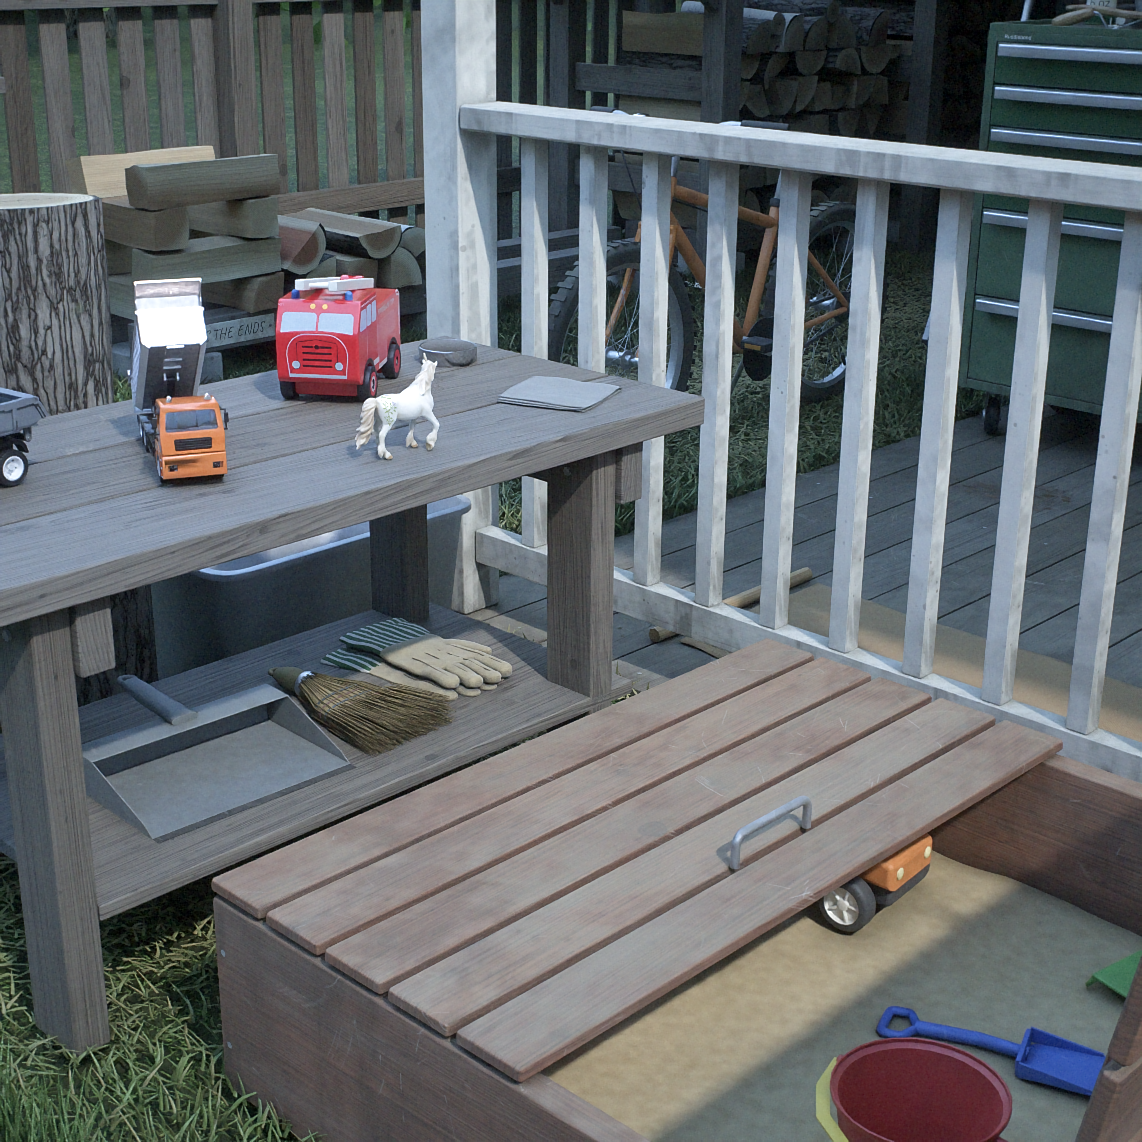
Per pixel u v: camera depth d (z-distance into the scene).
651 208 2.586
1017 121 3.881
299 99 5.557
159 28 5.140
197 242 4.486
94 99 5.046
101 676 2.454
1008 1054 1.779
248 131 5.344
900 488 3.807
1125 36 3.662
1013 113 3.883
